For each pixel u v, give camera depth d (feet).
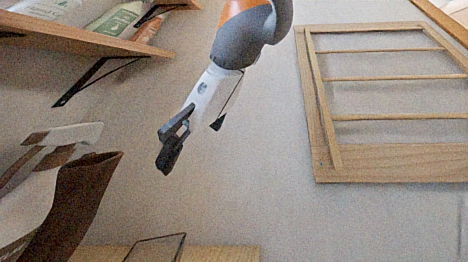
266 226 0.923
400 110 1.357
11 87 1.066
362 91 1.495
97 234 0.928
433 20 2.175
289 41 2.017
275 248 0.866
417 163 1.068
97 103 1.518
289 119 1.342
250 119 1.355
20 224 0.570
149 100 1.518
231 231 0.915
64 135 0.733
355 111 1.367
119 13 1.461
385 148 1.135
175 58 1.889
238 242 0.886
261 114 1.381
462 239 0.862
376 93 1.475
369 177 1.027
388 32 2.061
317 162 1.094
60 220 0.724
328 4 2.599
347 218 0.933
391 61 1.728
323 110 1.288
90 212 0.808
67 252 0.711
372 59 1.758
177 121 0.594
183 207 0.993
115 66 1.726
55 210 0.733
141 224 0.949
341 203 0.977
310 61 1.774
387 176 1.027
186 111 0.640
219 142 1.241
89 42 1.050
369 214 0.940
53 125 1.244
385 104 1.399
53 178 0.675
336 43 1.957
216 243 0.886
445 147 1.125
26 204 0.597
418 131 1.239
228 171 1.111
